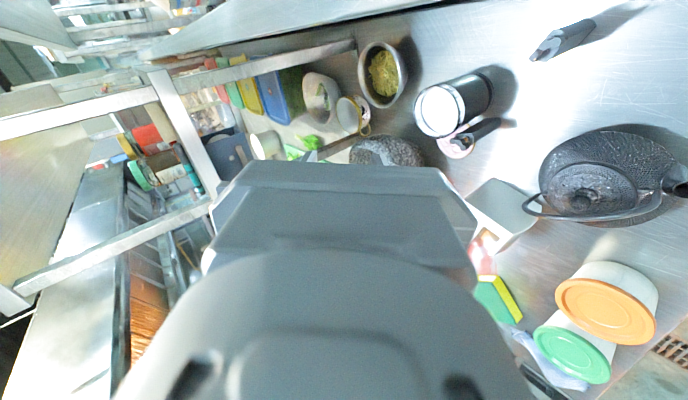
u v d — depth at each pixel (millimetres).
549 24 318
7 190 502
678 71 259
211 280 50
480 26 377
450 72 443
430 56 459
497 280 547
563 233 413
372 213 93
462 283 74
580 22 281
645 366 1187
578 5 292
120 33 791
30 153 653
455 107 376
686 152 277
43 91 974
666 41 256
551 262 450
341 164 123
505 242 397
